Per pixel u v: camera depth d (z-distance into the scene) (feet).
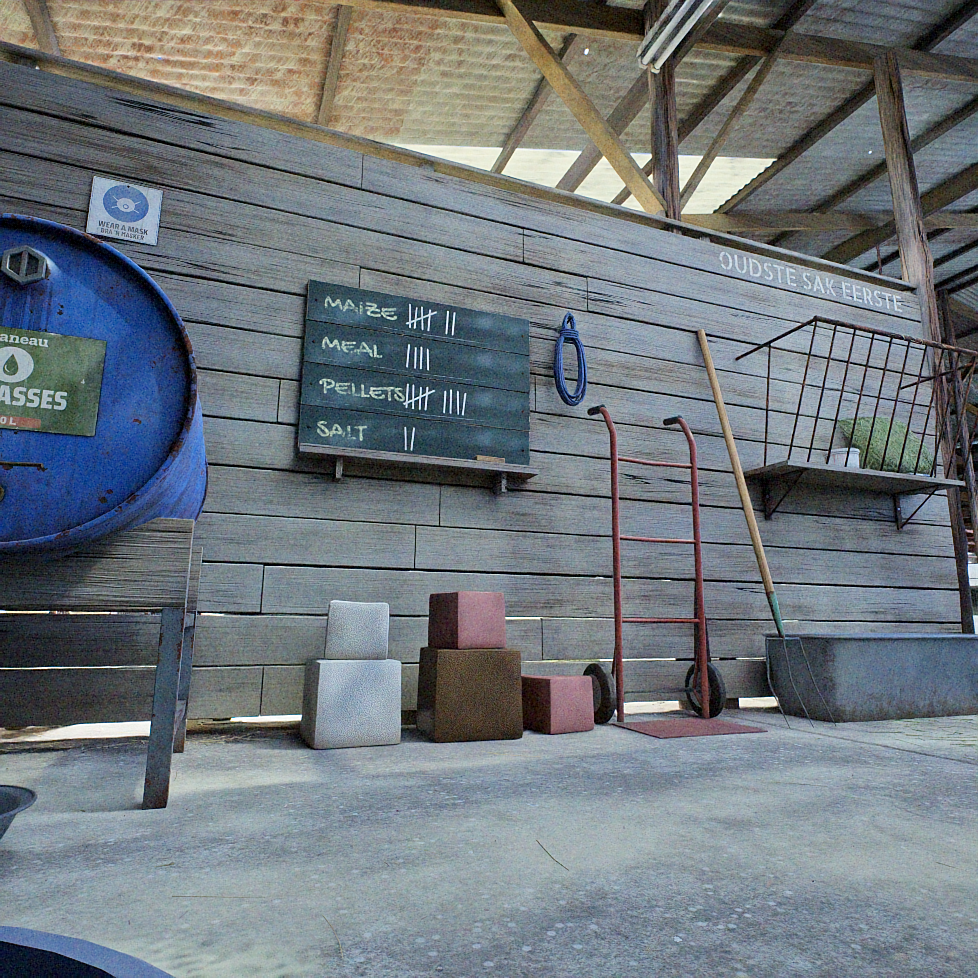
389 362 7.651
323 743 5.726
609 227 9.293
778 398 9.870
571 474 8.347
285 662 6.734
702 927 2.454
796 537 9.504
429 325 7.920
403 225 8.125
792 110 15.176
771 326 10.088
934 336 11.302
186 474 4.659
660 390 9.098
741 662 8.765
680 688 7.798
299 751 5.658
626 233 9.385
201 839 3.381
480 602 6.566
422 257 8.140
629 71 12.600
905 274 11.765
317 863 3.063
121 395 3.856
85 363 3.811
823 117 15.670
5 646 5.917
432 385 7.794
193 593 5.796
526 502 8.048
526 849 3.277
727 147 16.075
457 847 3.297
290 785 4.497
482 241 8.495
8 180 6.615
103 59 9.797
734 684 8.662
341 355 7.458
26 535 3.560
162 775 3.951
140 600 4.075
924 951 2.289
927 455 10.042
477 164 14.507
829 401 10.248
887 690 7.811
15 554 3.947
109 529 4.013
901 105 12.246
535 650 7.741
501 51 11.402
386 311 7.753
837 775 4.945
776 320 10.150
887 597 9.939
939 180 20.732
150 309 4.001
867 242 21.847
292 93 11.299
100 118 7.048
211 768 4.985
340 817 3.779
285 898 2.676
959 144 18.705
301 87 11.167
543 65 9.817
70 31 9.225
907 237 11.785
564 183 14.195
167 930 2.392
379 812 3.885
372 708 5.952
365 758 5.397
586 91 12.865
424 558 7.459
